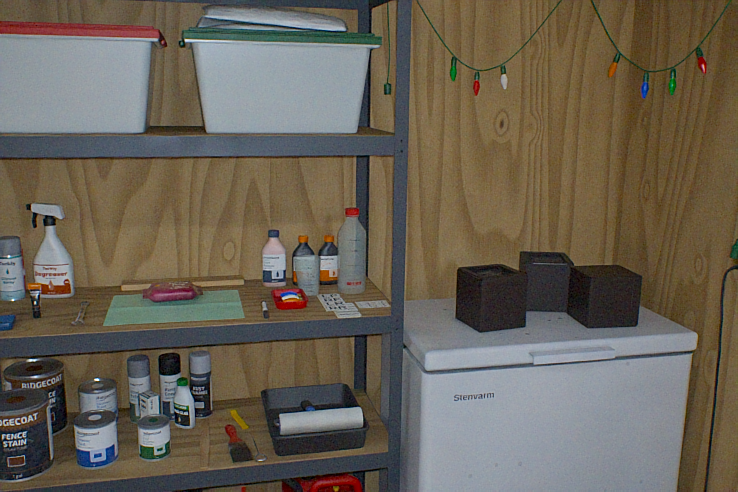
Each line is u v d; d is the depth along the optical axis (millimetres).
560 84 2456
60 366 2160
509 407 2009
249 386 2420
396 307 1984
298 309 2027
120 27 1723
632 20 2468
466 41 2350
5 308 1995
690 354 2116
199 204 2260
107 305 2036
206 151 1785
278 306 2012
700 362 2198
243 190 2283
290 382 2451
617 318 2131
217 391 2398
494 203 2489
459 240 2487
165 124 2188
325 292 2199
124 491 1915
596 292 2102
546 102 2457
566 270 2247
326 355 2461
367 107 2311
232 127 1861
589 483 2125
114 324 1874
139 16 2110
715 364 2135
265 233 2327
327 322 1950
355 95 1906
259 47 1815
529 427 2038
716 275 2117
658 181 2366
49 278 2076
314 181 2329
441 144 2402
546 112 2465
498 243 2523
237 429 2191
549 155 2500
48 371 2121
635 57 2464
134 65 1759
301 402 2326
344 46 1855
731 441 2081
